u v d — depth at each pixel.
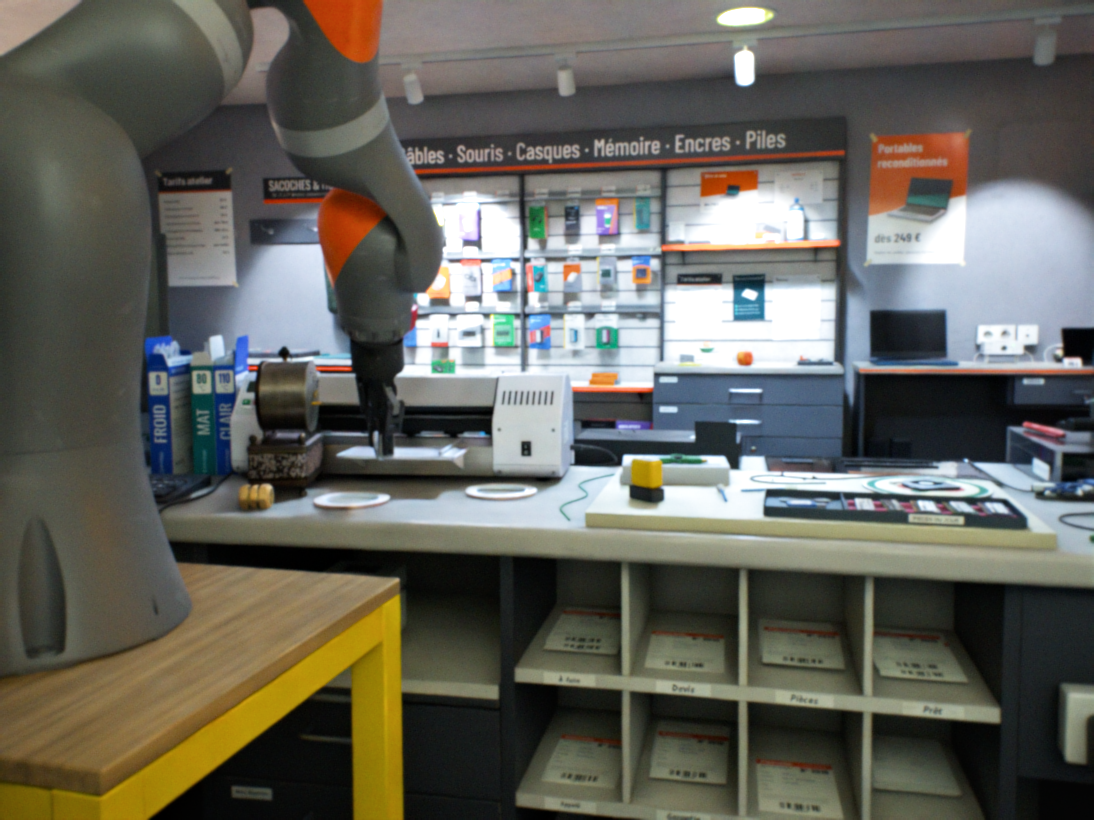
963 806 1.332
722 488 1.407
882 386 4.617
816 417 4.323
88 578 0.783
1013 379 4.212
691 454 1.732
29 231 0.737
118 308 0.793
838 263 4.562
